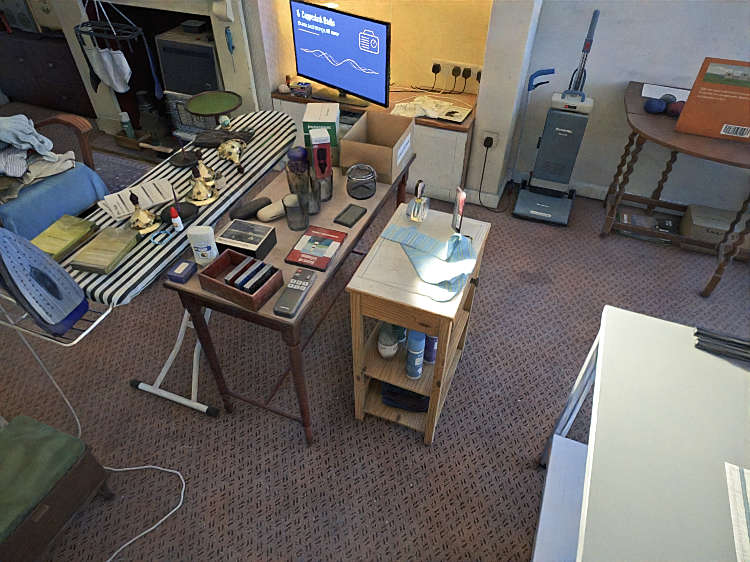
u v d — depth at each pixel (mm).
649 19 2423
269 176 3267
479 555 1567
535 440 1863
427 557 1561
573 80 2726
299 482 1738
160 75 3747
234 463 1789
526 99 2835
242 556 1561
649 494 917
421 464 1790
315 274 1446
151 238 1501
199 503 1682
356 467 1780
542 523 1420
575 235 2809
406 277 1469
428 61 2963
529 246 2732
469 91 2983
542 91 2824
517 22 2338
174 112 3285
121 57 2989
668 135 2124
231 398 1993
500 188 3017
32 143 2469
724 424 1027
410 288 1433
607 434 1008
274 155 1901
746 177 2703
